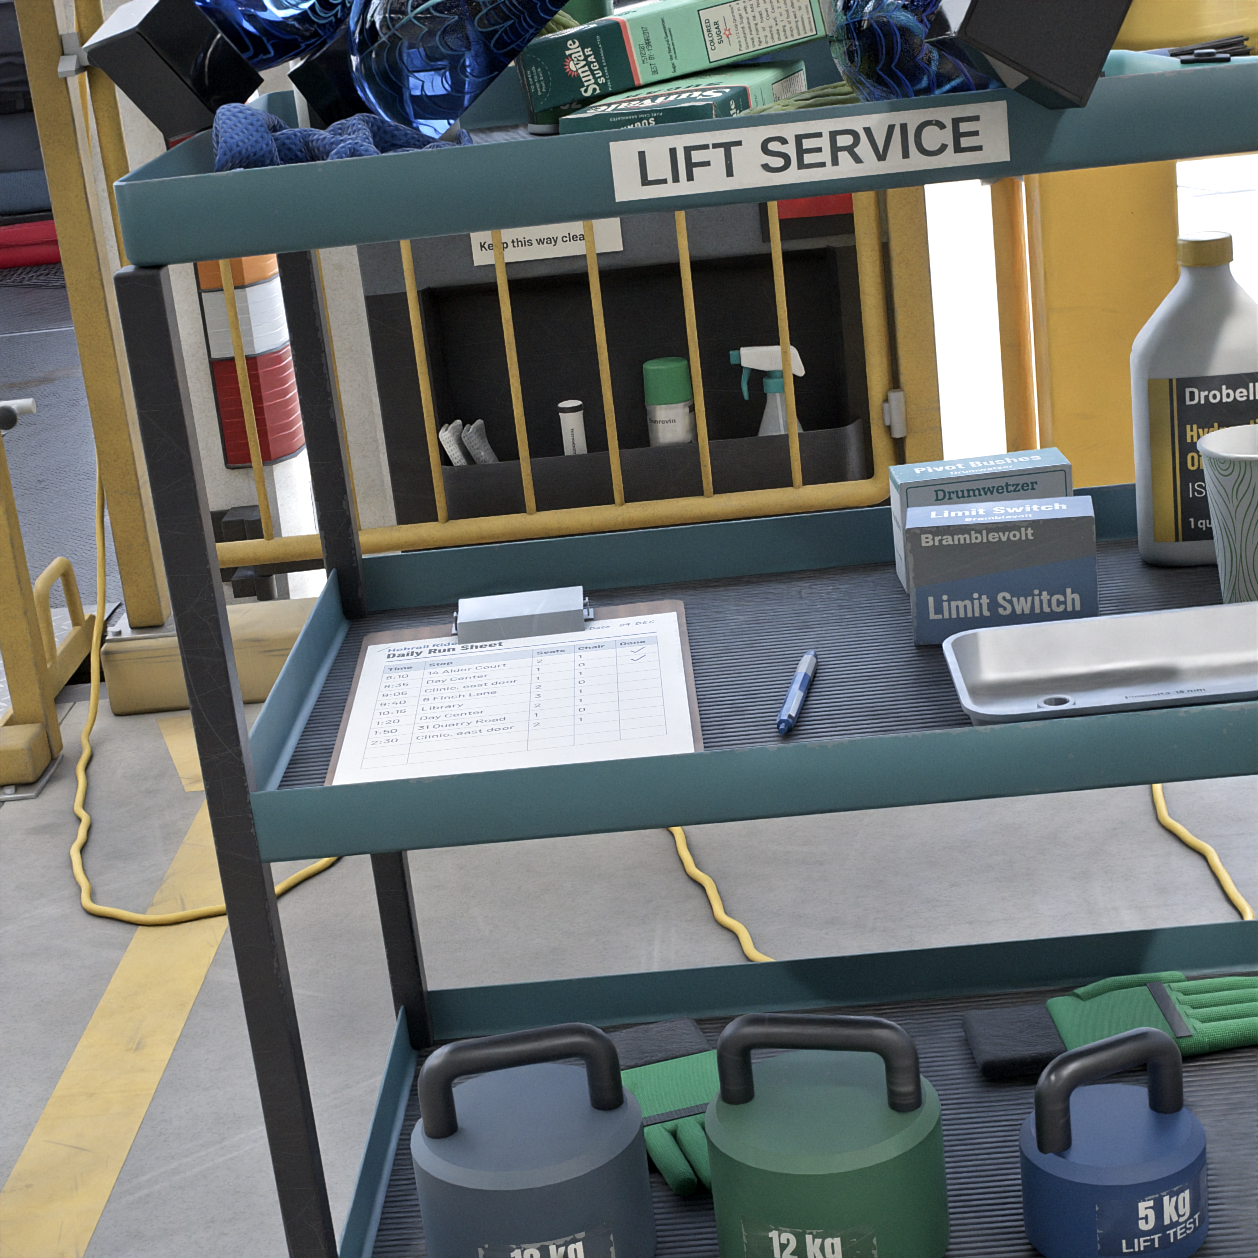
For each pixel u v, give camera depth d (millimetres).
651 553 1742
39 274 7149
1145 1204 1445
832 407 3308
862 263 3037
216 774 1315
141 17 1357
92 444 4834
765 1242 1466
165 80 1382
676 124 1197
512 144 1202
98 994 2393
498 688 1545
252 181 1212
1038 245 2888
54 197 3029
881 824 2582
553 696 1518
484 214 1214
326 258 3219
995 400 7109
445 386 3292
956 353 7781
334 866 2638
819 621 1619
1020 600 1530
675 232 3158
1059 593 1525
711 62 1349
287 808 1323
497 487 3219
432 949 2408
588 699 1505
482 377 3310
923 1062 1749
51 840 2803
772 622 1628
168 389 1246
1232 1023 1711
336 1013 2296
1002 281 3048
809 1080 1528
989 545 1520
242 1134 2093
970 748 1299
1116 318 2874
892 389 3081
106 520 4226
